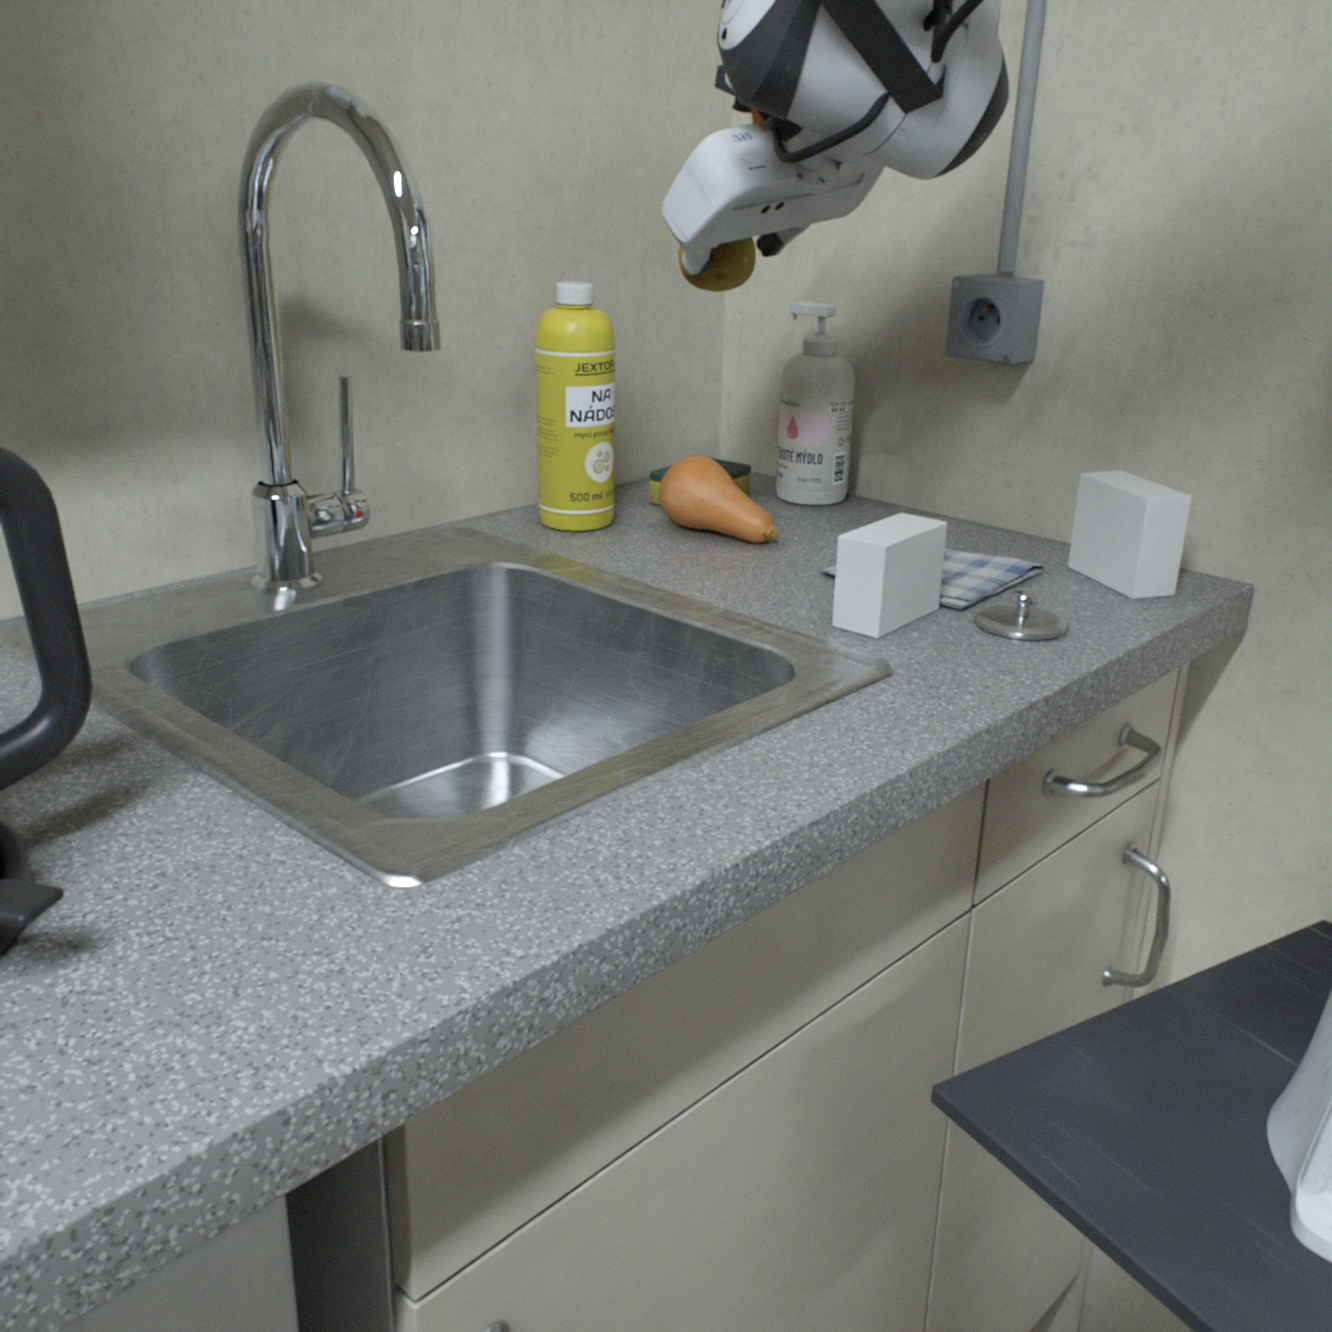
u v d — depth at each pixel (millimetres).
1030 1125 691
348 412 1042
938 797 806
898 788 767
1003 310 1171
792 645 947
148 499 1026
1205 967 1246
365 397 1142
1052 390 1203
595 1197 725
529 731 1148
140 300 982
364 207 1094
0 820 691
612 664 1060
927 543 993
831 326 1350
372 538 1186
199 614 981
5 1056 517
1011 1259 1239
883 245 1285
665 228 1345
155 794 720
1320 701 1111
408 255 823
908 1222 1044
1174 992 803
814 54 780
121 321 976
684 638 1000
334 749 1054
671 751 778
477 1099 633
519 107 1178
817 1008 849
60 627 619
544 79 1190
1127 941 1241
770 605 1036
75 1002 549
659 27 1270
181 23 953
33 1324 442
